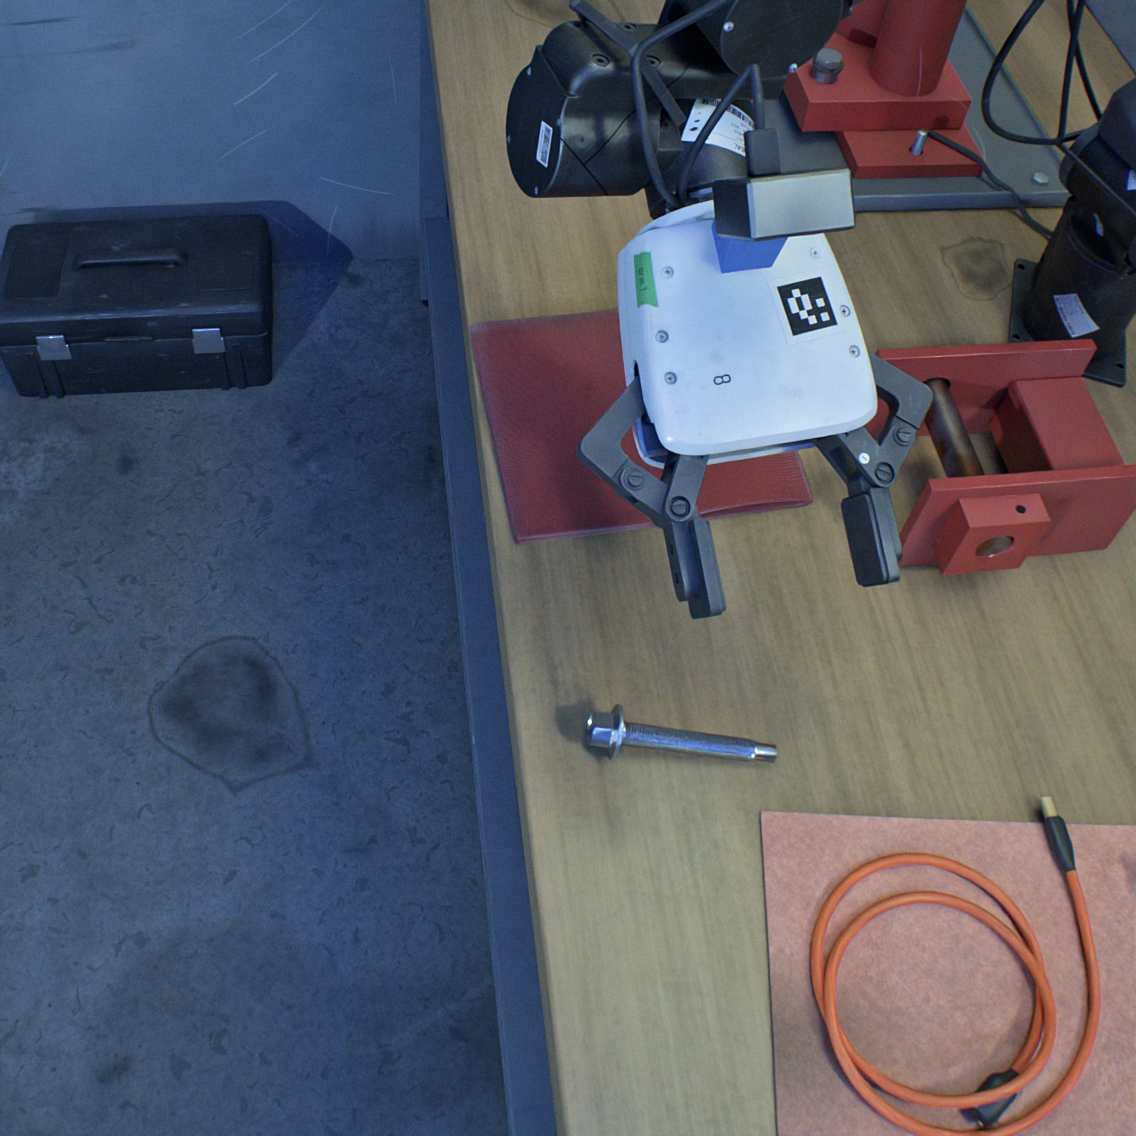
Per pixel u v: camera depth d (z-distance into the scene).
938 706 0.641
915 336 0.816
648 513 0.535
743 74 0.480
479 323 0.802
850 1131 0.504
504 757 1.344
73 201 1.966
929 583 0.691
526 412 0.755
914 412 0.549
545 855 0.585
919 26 0.862
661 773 0.614
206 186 1.971
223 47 1.782
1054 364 0.719
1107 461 0.686
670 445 0.523
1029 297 0.820
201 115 1.867
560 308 0.821
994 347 0.709
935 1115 0.508
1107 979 0.546
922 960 0.552
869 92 0.907
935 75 0.896
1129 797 0.609
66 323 1.781
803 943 0.557
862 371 0.535
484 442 0.747
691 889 0.576
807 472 0.740
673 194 0.531
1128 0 1.027
